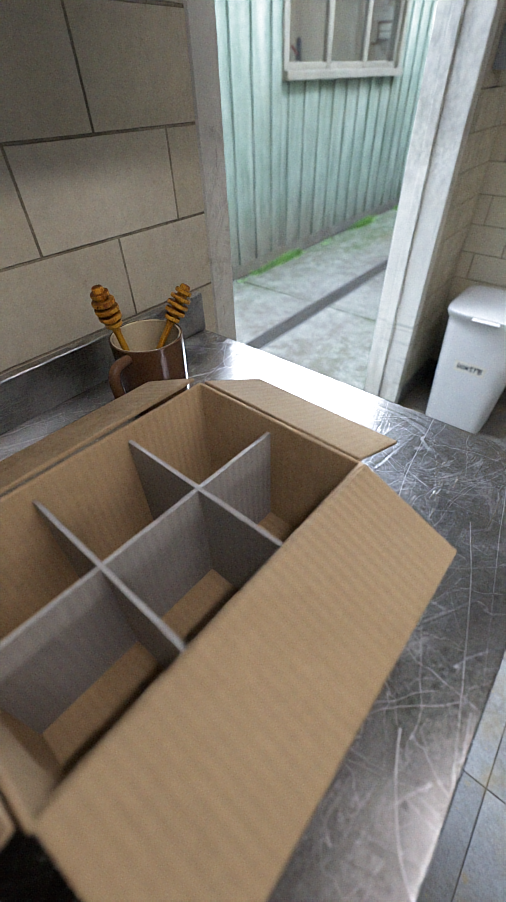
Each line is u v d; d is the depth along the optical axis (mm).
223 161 574
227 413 339
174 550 281
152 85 462
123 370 453
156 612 298
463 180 1341
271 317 2602
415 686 275
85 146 434
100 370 543
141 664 283
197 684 173
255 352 608
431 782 238
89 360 524
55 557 302
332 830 224
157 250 554
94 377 541
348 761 246
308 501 331
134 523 355
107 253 501
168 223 550
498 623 305
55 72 389
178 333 473
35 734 242
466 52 1085
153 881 140
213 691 174
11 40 357
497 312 1441
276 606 200
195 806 153
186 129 515
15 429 483
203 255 620
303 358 2221
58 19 375
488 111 1260
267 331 2463
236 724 170
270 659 187
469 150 1273
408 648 293
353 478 254
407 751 249
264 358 595
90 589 230
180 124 506
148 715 163
